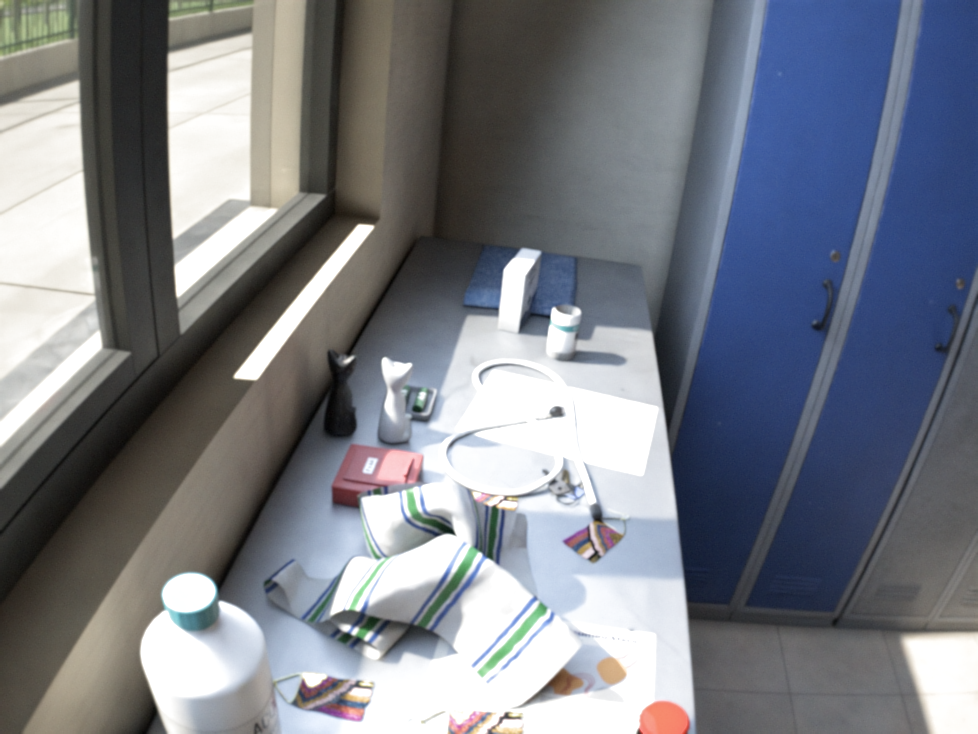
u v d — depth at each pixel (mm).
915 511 1633
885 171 1280
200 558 710
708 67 1592
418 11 1309
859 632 1840
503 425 1054
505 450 1008
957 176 1256
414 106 1431
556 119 1763
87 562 549
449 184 1874
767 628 1856
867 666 1730
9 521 505
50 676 445
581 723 640
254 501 859
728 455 1619
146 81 612
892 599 1769
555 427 1065
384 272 1410
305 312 969
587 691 674
